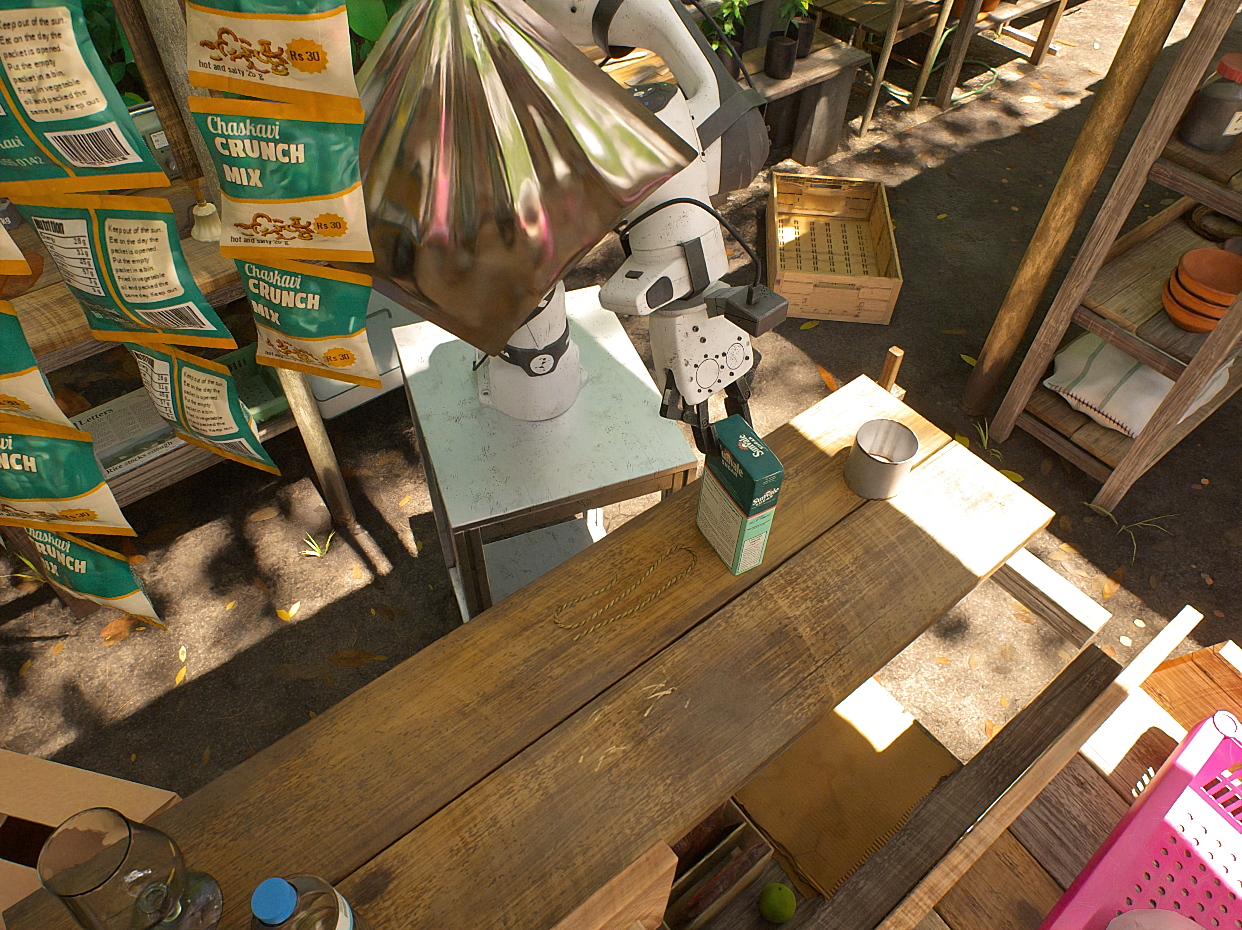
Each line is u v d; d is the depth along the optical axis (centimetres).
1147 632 212.1
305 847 79.7
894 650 94.8
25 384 42.5
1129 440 235.3
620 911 65.5
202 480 235.7
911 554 103.1
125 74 274.6
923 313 290.6
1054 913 82.7
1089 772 100.1
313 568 218.0
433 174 53.9
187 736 188.7
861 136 364.9
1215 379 235.9
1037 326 287.9
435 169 53.8
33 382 42.7
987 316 290.7
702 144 83.2
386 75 49.9
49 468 48.0
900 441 109.1
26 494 48.8
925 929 88.7
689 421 88.9
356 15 262.7
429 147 52.8
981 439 253.3
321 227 49.4
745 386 91.9
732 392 93.2
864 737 142.9
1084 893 82.8
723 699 90.4
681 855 119.1
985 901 90.9
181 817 81.2
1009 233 323.1
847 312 284.3
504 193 54.6
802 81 311.1
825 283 298.0
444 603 212.3
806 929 89.9
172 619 207.5
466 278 60.8
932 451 114.2
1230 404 265.7
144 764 184.5
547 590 98.5
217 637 204.7
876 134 368.2
